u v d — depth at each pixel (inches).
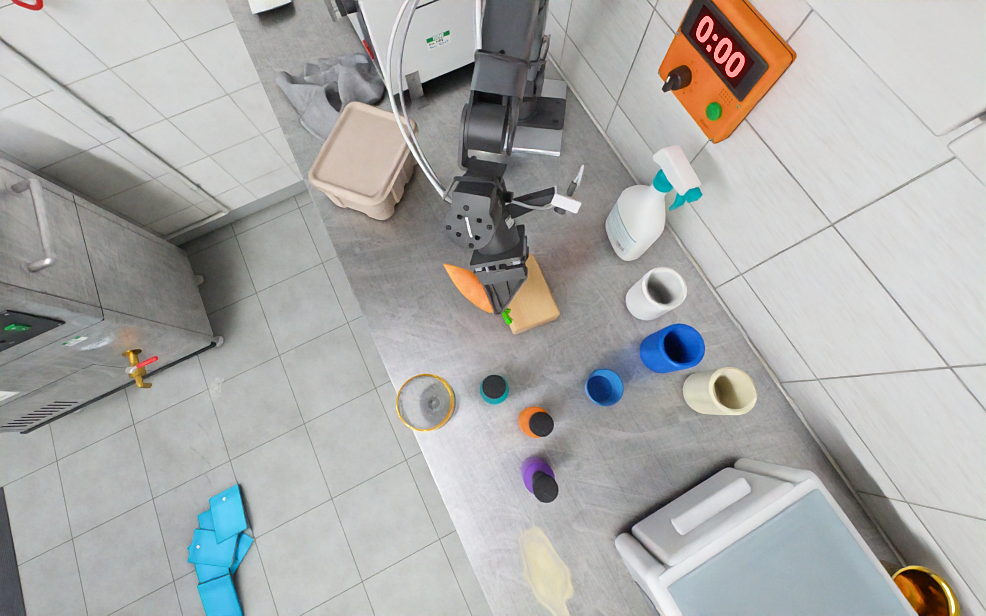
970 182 14.89
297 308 68.78
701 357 26.05
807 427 28.49
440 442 28.74
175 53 45.40
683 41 22.01
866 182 18.10
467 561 58.08
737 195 25.15
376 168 30.59
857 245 19.75
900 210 17.37
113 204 58.76
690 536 21.63
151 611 57.14
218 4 43.19
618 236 30.57
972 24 4.72
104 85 44.97
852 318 21.78
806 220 21.63
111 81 44.94
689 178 22.13
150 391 65.47
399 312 31.38
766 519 20.93
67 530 60.16
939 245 16.66
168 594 57.67
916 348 19.41
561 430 28.81
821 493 21.21
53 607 57.50
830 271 21.70
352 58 37.85
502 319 31.08
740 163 23.85
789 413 28.83
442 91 36.94
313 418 63.85
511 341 30.60
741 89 20.07
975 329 16.85
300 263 71.00
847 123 17.71
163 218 65.24
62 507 61.03
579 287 31.65
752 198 24.21
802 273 23.39
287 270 70.69
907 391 20.82
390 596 57.09
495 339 30.67
